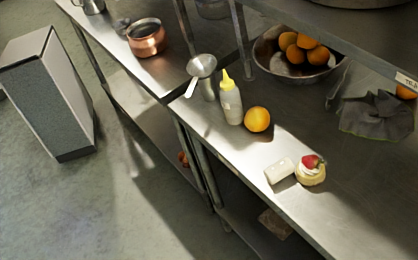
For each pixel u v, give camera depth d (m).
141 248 2.044
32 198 2.434
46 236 2.216
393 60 0.777
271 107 1.300
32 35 2.298
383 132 1.123
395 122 1.148
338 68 1.356
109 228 2.168
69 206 2.330
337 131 1.177
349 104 1.198
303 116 1.245
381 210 0.977
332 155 1.124
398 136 1.106
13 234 2.274
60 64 2.305
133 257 2.018
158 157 2.440
